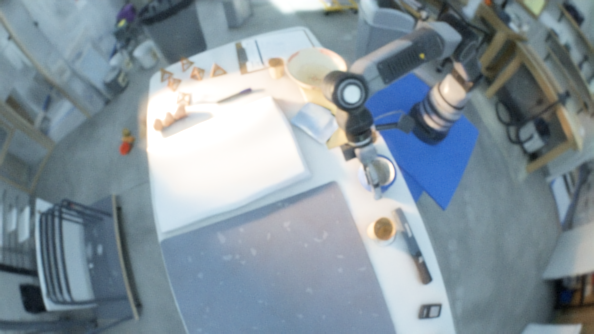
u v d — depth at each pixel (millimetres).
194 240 549
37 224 647
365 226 556
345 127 312
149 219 1311
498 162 1381
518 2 747
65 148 1585
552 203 1167
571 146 634
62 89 1184
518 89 1415
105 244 1106
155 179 596
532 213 1175
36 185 1439
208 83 746
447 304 454
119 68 1593
